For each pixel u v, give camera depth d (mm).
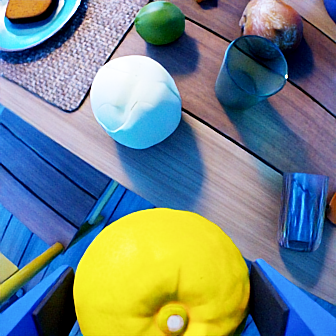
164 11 279
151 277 65
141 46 339
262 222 334
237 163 336
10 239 1065
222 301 67
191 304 66
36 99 336
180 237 75
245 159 336
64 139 335
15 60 334
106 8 336
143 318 62
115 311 62
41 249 1065
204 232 80
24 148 623
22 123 624
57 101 332
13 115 624
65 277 81
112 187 883
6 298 357
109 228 84
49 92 333
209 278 68
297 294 61
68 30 335
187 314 65
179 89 337
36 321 58
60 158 623
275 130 337
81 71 333
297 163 336
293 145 337
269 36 294
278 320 59
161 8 278
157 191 335
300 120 337
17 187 620
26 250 1065
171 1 340
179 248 71
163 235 75
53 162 622
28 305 59
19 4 314
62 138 335
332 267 333
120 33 335
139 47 339
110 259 71
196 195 335
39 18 323
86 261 77
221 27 340
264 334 68
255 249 333
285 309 57
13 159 622
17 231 1066
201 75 338
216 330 64
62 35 335
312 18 341
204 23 340
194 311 66
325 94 339
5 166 621
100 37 335
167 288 65
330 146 337
